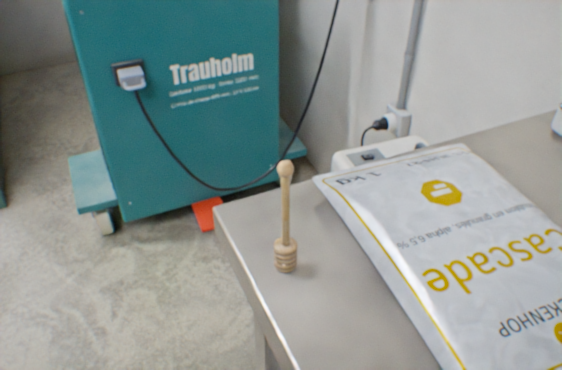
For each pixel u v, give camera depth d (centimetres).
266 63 141.7
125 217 153.9
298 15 174.6
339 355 35.6
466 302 34.7
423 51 117.0
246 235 45.2
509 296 34.9
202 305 145.8
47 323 140.0
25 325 139.3
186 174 153.7
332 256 43.2
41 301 146.1
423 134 125.9
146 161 144.7
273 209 47.9
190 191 158.5
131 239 166.8
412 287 36.5
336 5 130.0
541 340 32.4
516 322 33.3
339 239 44.8
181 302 146.5
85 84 124.1
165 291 149.7
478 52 100.7
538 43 86.5
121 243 165.3
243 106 147.4
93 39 117.3
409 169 47.3
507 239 39.3
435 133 121.2
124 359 131.5
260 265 42.4
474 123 107.5
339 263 42.6
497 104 99.7
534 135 58.4
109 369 129.1
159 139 142.0
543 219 41.2
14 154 205.0
